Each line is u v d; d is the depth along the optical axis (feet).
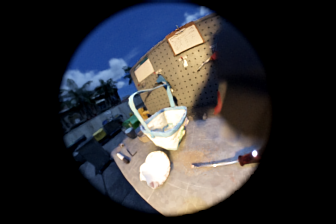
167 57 1.165
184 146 0.673
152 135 0.538
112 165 3.208
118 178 2.182
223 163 0.295
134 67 1.619
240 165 0.223
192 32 0.701
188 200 0.190
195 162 0.446
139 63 1.494
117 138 7.732
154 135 0.536
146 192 0.294
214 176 0.269
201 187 0.242
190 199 0.193
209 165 0.343
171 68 1.258
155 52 1.197
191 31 0.696
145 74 1.591
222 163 0.300
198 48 0.844
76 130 4.613
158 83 1.570
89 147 2.518
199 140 0.655
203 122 0.900
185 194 0.234
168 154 0.649
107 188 1.495
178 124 0.529
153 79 1.644
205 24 0.543
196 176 0.331
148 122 0.842
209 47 0.752
